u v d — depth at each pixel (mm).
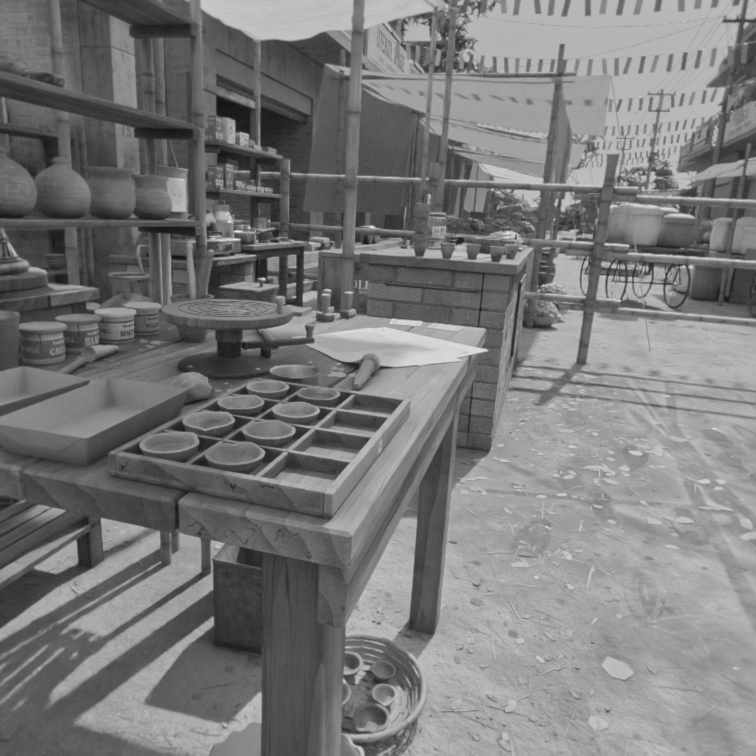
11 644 1419
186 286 3328
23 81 950
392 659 1406
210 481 531
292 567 579
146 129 1425
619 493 2412
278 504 517
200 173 1449
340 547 491
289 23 3838
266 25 4013
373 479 588
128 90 5017
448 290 2577
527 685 1384
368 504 538
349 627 1544
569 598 1716
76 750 1157
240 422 678
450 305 2659
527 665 1447
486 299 2608
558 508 2256
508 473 2543
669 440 3055
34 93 1025
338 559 494
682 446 2981
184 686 1325
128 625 1505
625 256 4441
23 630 1467
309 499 507
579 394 3795
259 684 1342
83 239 5186
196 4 1356
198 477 534
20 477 572
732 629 1621
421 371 1008
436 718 1279
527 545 1984
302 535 498
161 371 920
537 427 3136
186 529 531
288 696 618
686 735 1272
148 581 1683
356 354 1090
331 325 1370
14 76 933
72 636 1456
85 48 4833
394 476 621
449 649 1485
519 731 1258
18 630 1466
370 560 610
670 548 2020
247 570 1372
